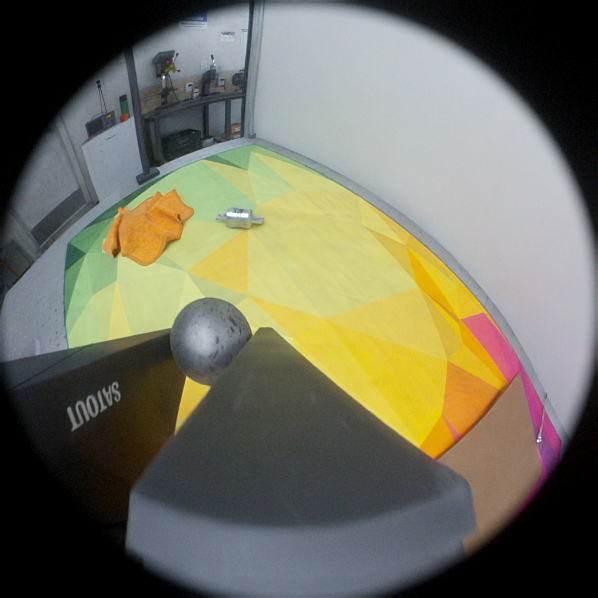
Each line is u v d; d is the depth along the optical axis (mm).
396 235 336
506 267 243
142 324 213
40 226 824
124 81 587
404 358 228
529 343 235
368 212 358
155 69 681
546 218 128
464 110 141
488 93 90
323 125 364
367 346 232
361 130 316
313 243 300
